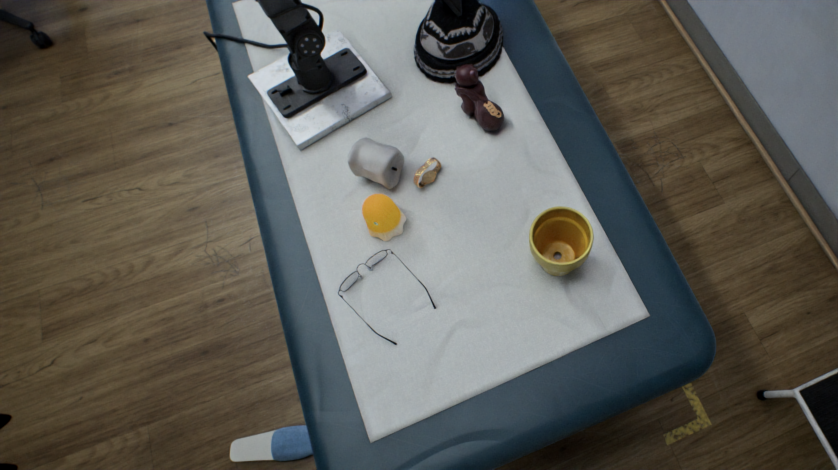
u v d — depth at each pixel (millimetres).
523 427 741
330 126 901
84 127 1762
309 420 744
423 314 795
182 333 1507
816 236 1649
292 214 858
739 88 1776
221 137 1758
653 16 2000
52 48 1886
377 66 970
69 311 1524
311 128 897
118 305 1534
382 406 745
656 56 1926
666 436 1427
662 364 778
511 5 1039
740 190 1720
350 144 905
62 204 1653
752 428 1439
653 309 809
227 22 1009
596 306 806
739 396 1471
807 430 1439
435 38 907
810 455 1415
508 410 749
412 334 784
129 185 1683
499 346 780
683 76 1893
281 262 827
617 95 1855
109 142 1742
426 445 729
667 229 1662
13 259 1581
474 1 916
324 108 913
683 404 1460
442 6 905
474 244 840
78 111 1786
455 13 887
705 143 1787
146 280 1565
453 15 900
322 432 733
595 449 1412
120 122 1773
